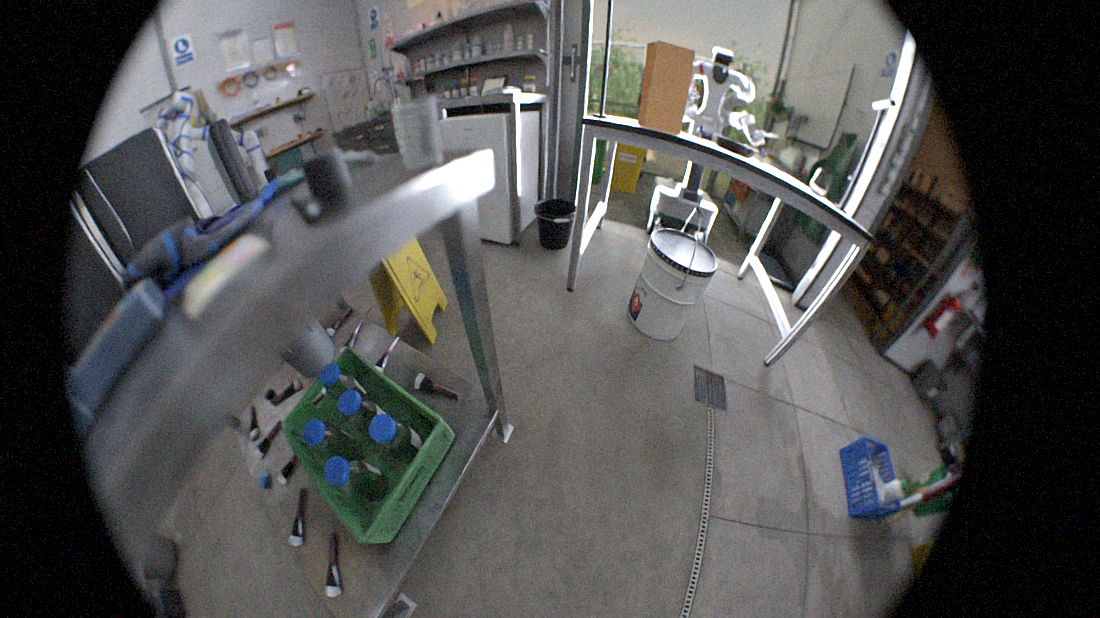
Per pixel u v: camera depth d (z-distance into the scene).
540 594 0.440
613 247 1.604
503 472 0.695
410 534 0.380
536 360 0.992
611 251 1.567
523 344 1.049
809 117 0.990
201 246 0.113
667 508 0.573
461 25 1.039
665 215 1.529
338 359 0.552
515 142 1.132
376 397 0.593
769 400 0.765
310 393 0.477
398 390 0.499
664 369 0.938
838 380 0.735
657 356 0.985
